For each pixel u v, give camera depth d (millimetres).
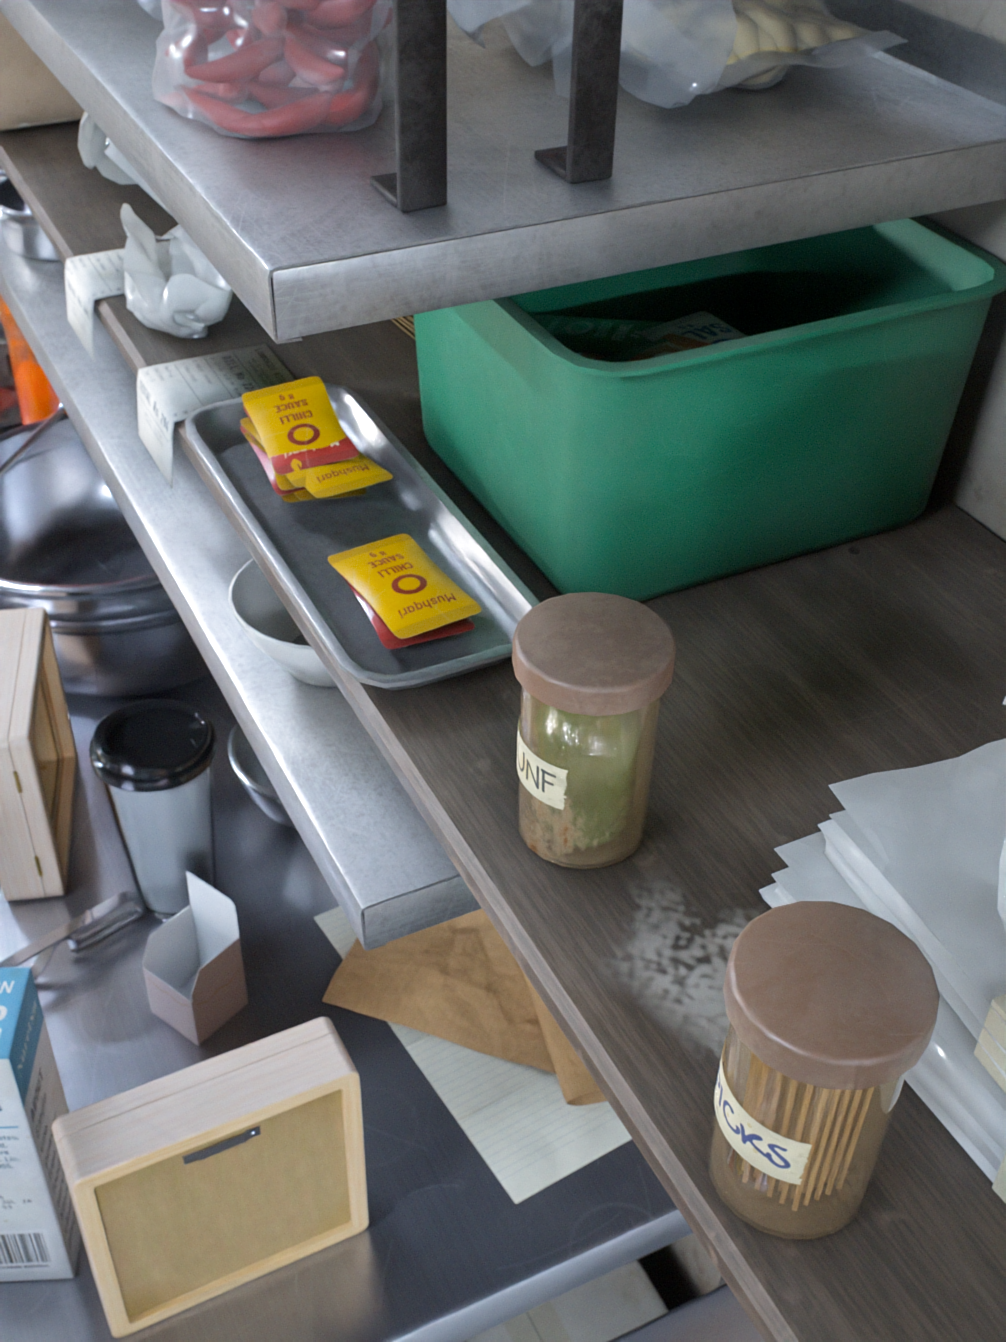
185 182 613
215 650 822
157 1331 927
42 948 1122
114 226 1059
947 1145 487
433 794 612
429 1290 951
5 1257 932
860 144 657
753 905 568
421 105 563
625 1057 512
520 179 616
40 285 1179
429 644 688
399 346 924
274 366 896
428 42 550
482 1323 964
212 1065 878
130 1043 1095
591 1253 979
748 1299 450
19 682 1149
